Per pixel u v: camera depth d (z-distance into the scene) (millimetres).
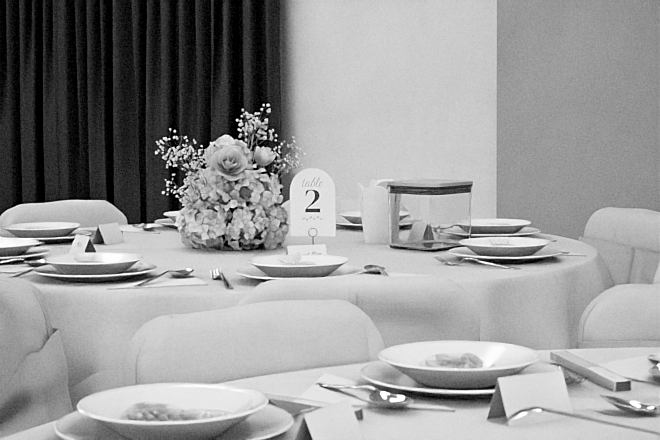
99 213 4339
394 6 5164
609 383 1780
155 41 6228
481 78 4847
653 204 4193
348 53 5377
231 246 3410
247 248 3403
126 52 6471
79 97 6766
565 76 4425
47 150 6980
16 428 2507
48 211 4230
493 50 4796
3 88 7402
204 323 2025
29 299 2464
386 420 1623
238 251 3437
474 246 3146
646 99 4190
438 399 1733
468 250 3285
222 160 3370
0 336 2517
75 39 6831
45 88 6976
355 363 2139
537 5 4497
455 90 4947
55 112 6888
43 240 3606
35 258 3319
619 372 1879
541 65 4499
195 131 6049
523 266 3087
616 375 1803
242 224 3366
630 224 3792
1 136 7390
